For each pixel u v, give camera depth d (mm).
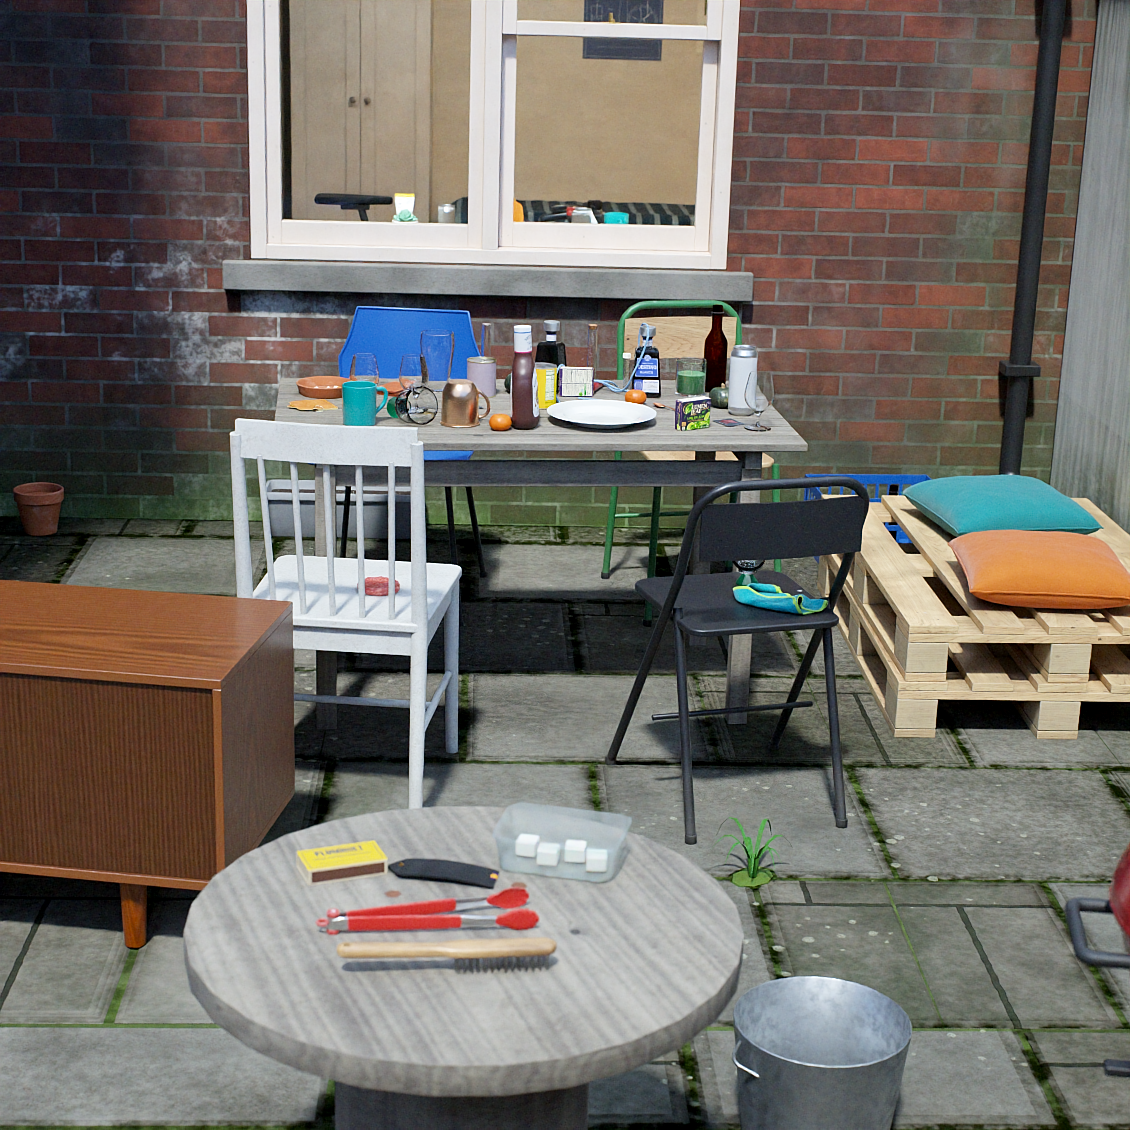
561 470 4718
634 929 2600
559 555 6275
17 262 6274
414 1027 2348
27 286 6297
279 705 3926
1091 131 6196
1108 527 5702
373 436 4038
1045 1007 3648
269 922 2588
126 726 3595
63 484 6487
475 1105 2507
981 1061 3461
